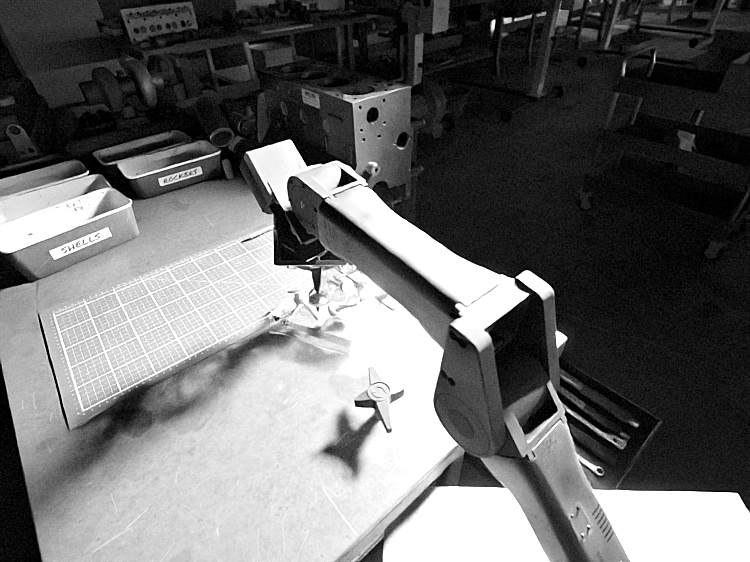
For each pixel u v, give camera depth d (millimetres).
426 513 547
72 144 1146
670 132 2376
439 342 316
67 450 544
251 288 785
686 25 7420
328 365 643
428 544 519
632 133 2382
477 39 6822
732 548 507
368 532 473
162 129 1269
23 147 1124
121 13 2577
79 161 1096
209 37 2842
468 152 3317
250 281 801
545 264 2183
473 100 4342
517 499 334
